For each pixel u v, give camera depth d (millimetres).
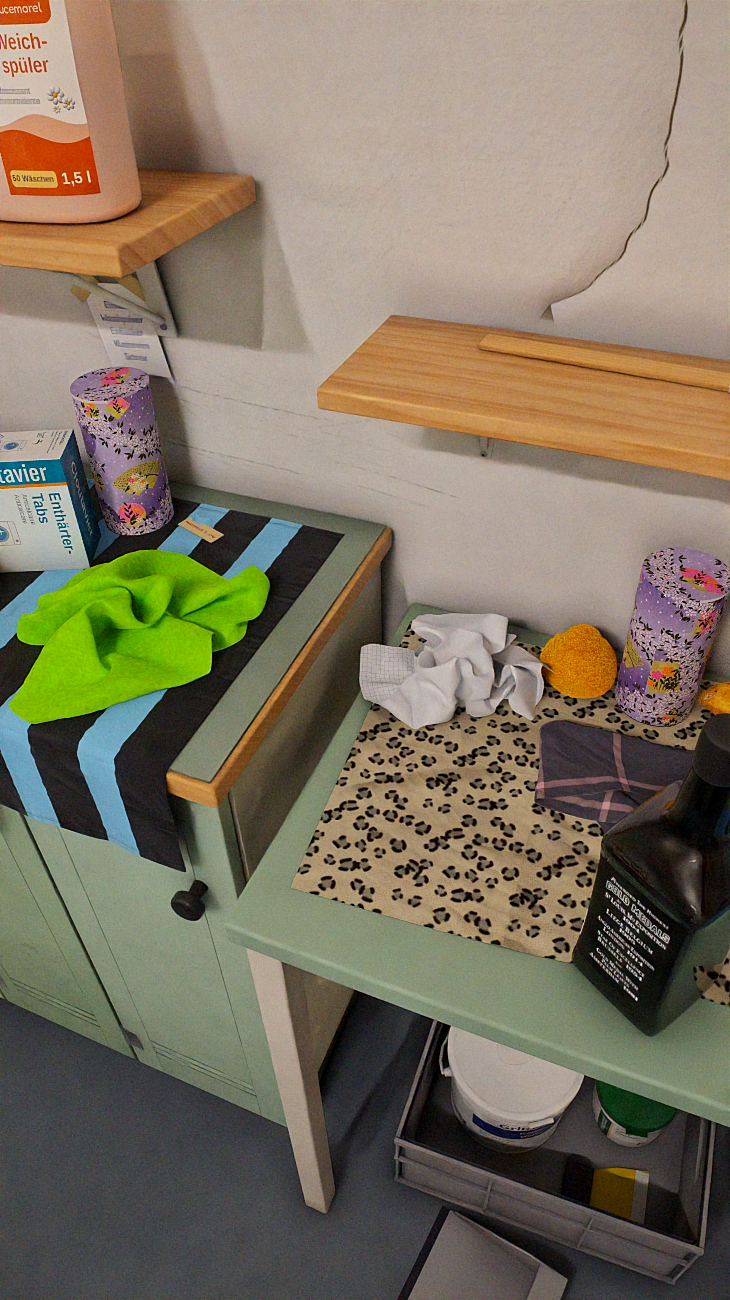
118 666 770
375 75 618
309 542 939
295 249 767
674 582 773
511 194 657
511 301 728
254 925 712
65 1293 1157
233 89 667
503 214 672
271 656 806
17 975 1276
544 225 667
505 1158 1265
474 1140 1285
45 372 1010
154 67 675
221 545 939
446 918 711
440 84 607
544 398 638
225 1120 1327
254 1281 1166
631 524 845
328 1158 1140
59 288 910
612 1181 1231
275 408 914
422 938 699
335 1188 1252
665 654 801
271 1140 1304
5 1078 1380
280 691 777
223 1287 1161
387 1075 1373
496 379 663
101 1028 1277
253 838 830
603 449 601
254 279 808
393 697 864
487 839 768
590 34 543
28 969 1237
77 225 619
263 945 708
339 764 838
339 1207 1233
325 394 660
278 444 947
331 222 734
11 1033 1436
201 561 918
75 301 915
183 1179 1265
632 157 602
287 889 736
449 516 925
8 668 802
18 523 871
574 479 836
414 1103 1185
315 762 947
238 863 818
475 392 648
